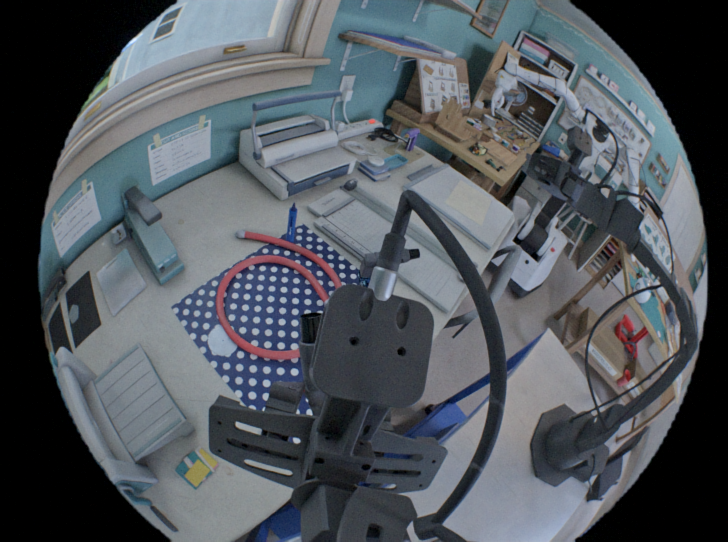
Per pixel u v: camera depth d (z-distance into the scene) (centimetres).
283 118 86.6
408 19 86.5
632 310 246.5
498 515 36.0
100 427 22.3
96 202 44.5
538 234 165.3
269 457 14.7
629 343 184.9
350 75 93.9
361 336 12.0
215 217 65.9
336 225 72.9
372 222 77.3
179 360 43.5
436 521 8.8
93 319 38.7
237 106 68.2
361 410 11.4
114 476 12.7
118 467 16.0
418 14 86.8
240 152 77.8
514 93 165.7
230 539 25.2
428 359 12.4
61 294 35.2
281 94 77.9
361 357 11.7
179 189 68.2
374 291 12.7
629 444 88.7
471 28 120.5
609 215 31.1
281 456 16.4
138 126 43.6
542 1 118.1
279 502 34.1
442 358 146.3
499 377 9.2
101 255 47.8
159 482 26.9
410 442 16.0
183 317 48.6
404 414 122.8
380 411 12.4
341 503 10.8
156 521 17.6
